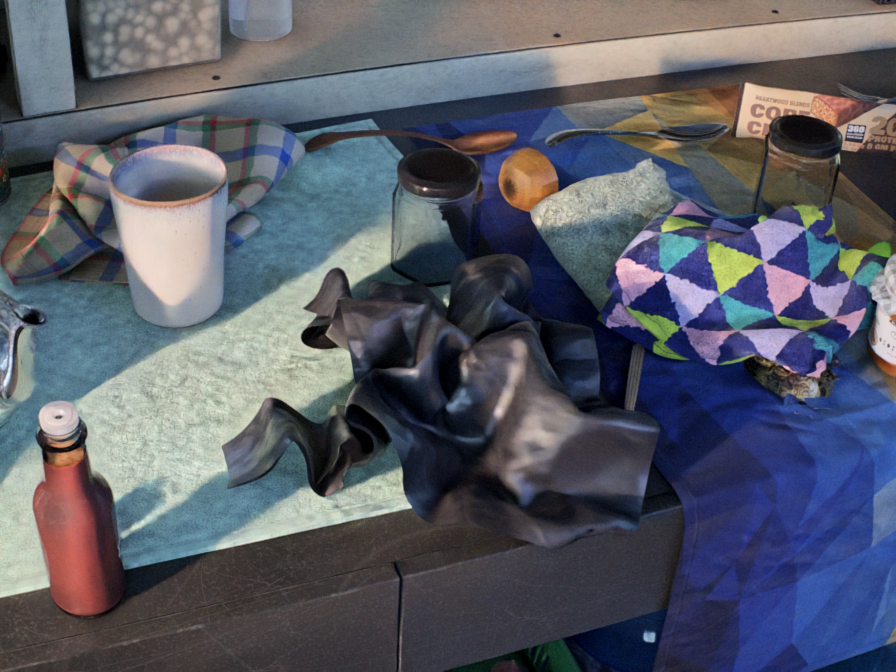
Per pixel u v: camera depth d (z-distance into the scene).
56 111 1.211
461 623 0.897
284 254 1.120
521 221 1.183
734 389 1.009
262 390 0.980
